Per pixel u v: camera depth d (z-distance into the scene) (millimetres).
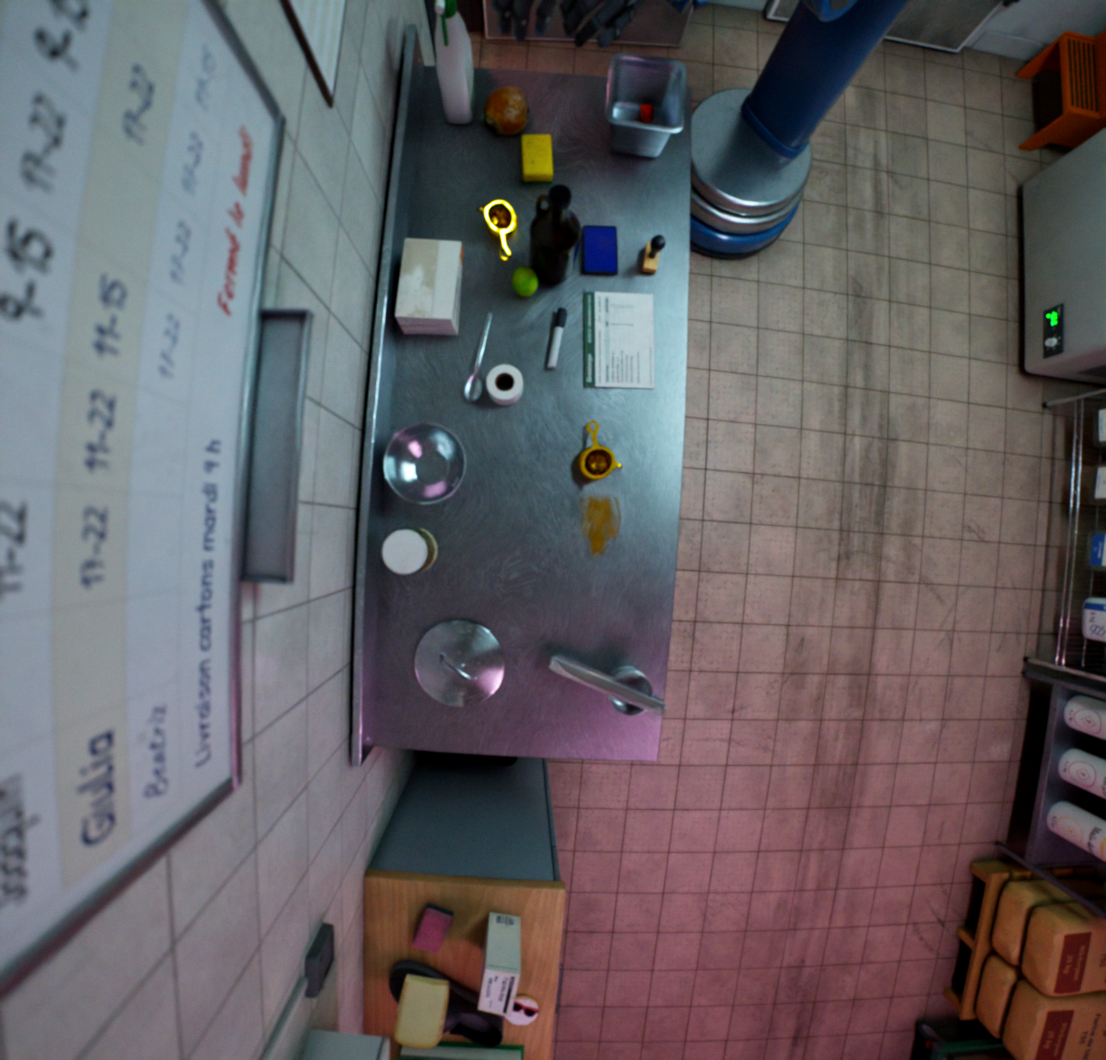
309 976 666
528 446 946
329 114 590
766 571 1866
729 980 1919
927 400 1853
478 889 992
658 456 949
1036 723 1902
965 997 1828
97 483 302
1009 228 1835
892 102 1813
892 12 1020
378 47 728
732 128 1534
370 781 1034
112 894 312
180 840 404
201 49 341
